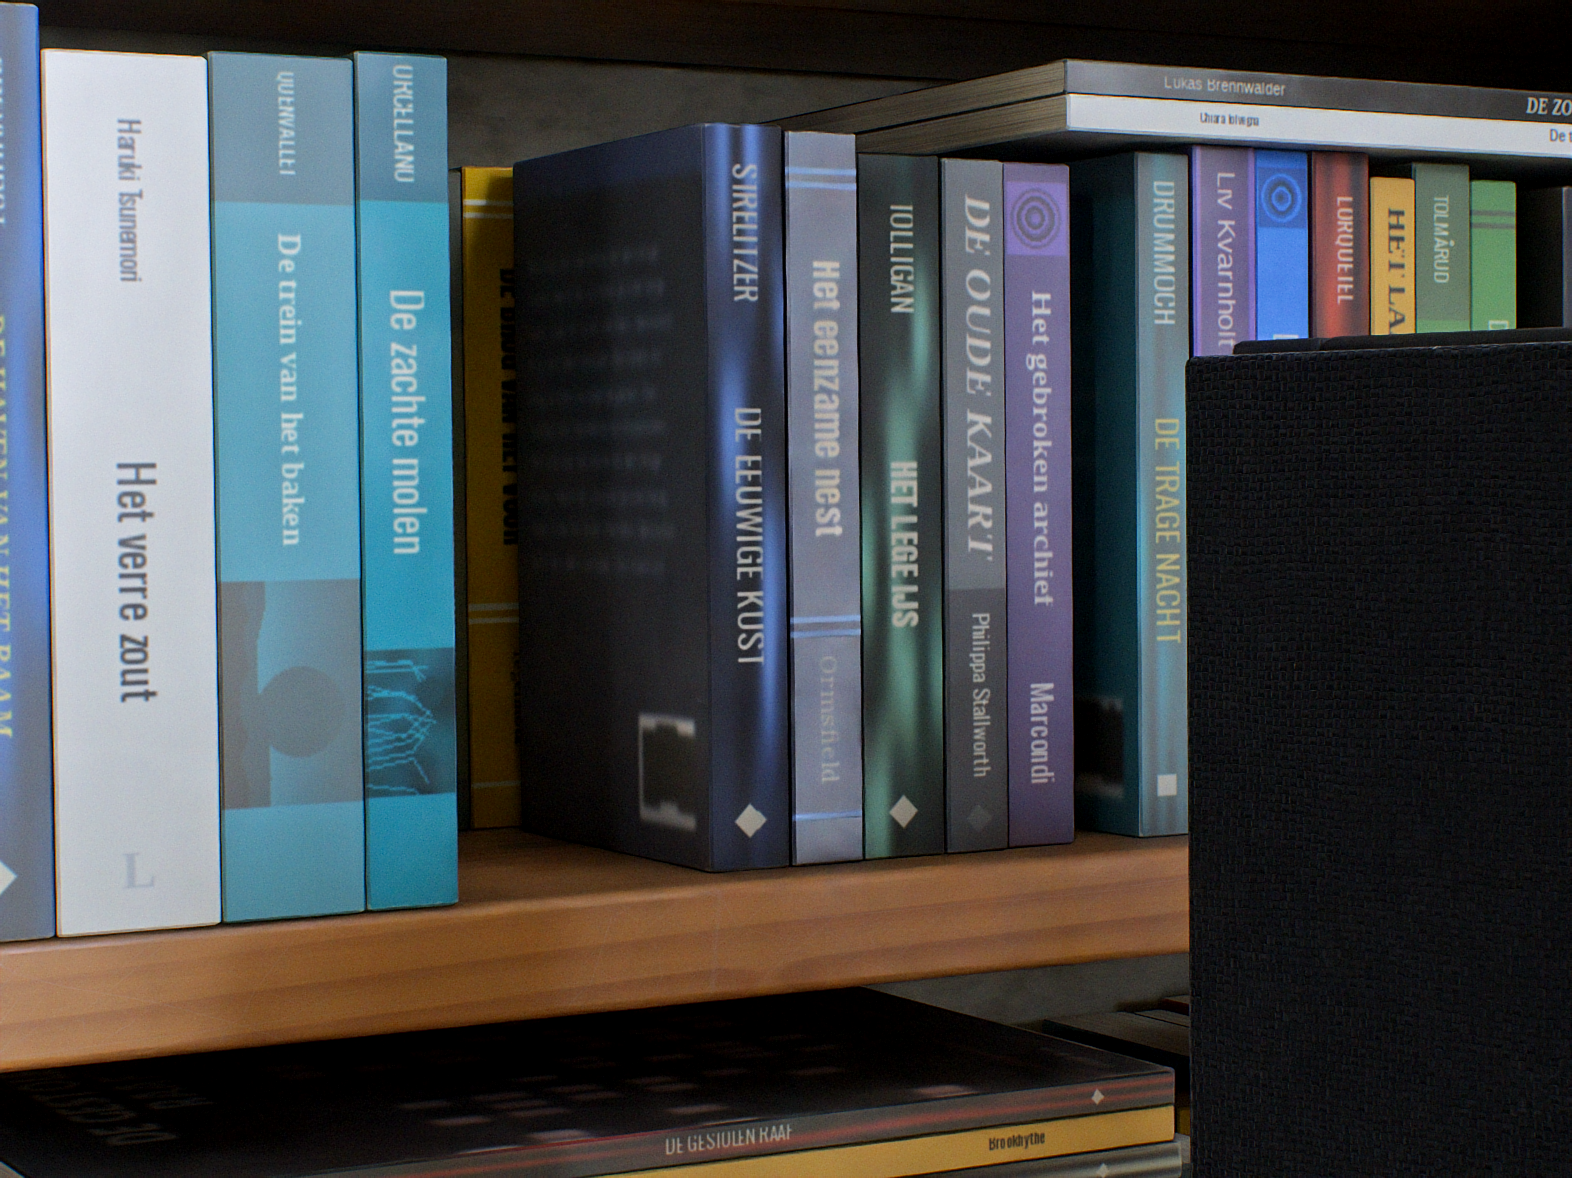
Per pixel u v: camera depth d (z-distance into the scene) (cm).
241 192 69.2
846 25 94.0
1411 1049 43.4
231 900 69.5
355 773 70.8
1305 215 85.5
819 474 78.3
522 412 86.1
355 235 70.7
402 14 90.8
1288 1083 44.8
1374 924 43.7
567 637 84.0
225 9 89.5
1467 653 42.6
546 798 85.4
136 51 96.0
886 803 79.6
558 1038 87.4
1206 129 82.3
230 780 69.4
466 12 90.5
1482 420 42.3
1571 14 93.3
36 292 67.0
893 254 79.3
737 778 77.5
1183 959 115.5
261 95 69.4
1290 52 101.2
